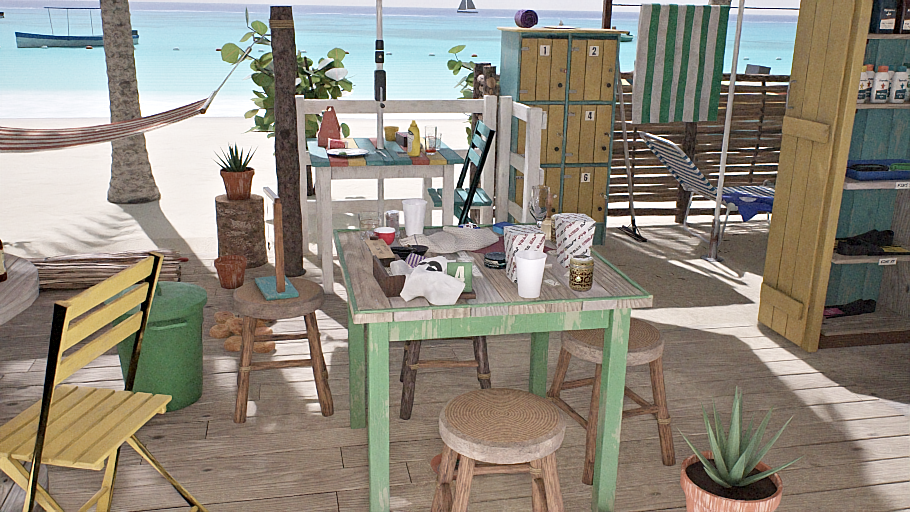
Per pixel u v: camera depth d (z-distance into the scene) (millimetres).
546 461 2148
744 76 5941
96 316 2008
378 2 4429
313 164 4225
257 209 4856
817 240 3689
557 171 5312
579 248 2556
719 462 2320
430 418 3160
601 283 2436
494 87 5246
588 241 2554
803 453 2965
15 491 2559
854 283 4192
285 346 3796
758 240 5748
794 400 3370
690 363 3706
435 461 2831
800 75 3735
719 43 5750
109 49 6165
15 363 3561
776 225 3965
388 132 4904
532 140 4635
